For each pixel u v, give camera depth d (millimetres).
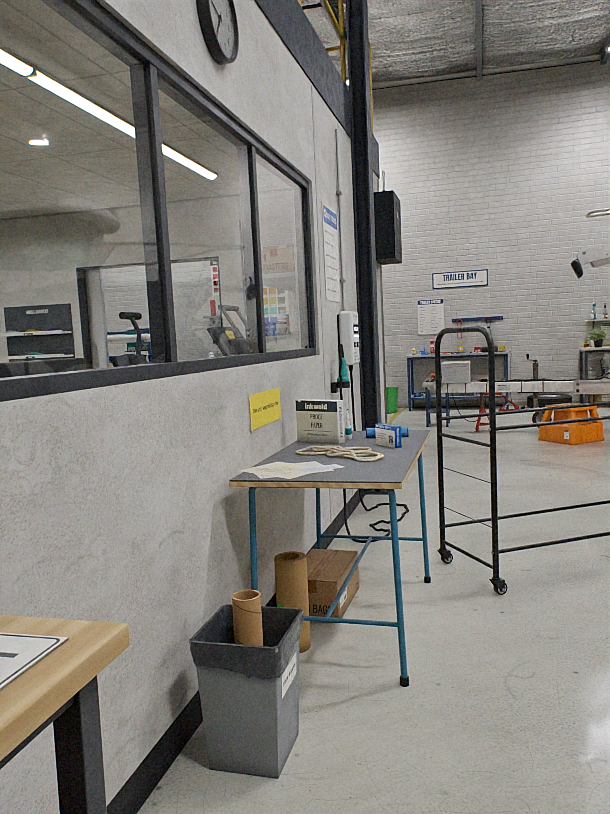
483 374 10914
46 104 3981
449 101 10595
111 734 1716
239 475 2446
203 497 2285
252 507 2459
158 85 2216
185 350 12264
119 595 1759
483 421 9121
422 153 10786
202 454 2284
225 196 6602
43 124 4325
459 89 10538
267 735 1902
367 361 5217
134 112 2068
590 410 7181
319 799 1826
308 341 3893
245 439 2692
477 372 10935
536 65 10182
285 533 3196
